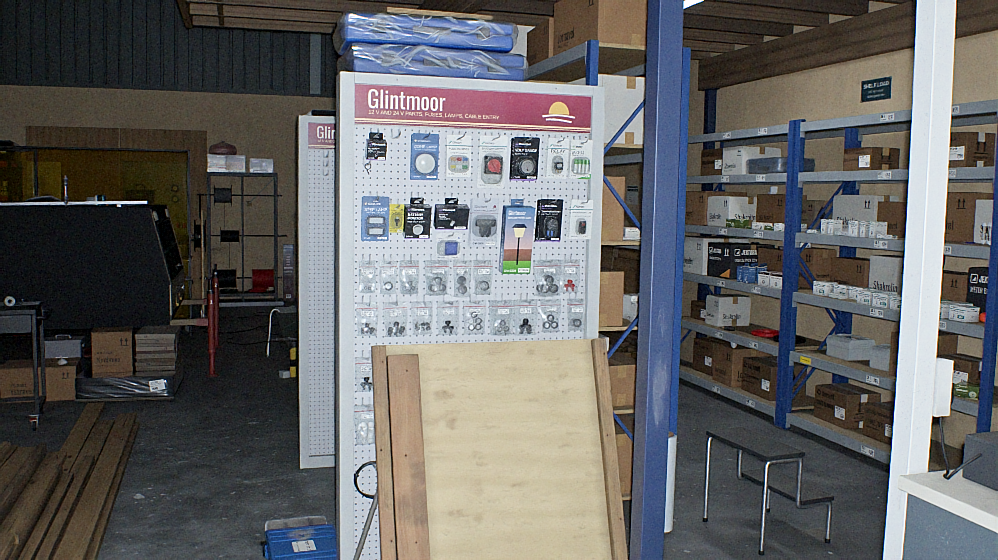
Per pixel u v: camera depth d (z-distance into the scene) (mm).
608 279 4019
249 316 10835
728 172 6661
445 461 3078
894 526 2014
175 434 5467
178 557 3608
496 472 3120
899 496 1999
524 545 3086
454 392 3146
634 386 4182
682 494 4531
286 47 12504
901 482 1953
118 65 11897
